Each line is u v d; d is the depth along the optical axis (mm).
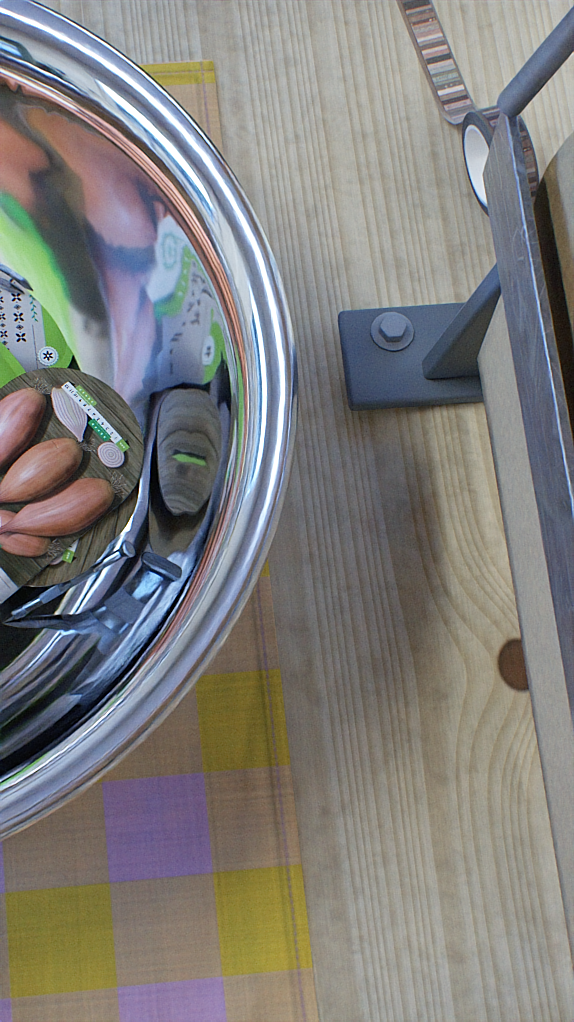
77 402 696
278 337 629
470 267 773
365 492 735
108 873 677
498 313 624
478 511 735
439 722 704
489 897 682
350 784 694
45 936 668
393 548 728
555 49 511
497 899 682
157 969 666
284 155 786
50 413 692
